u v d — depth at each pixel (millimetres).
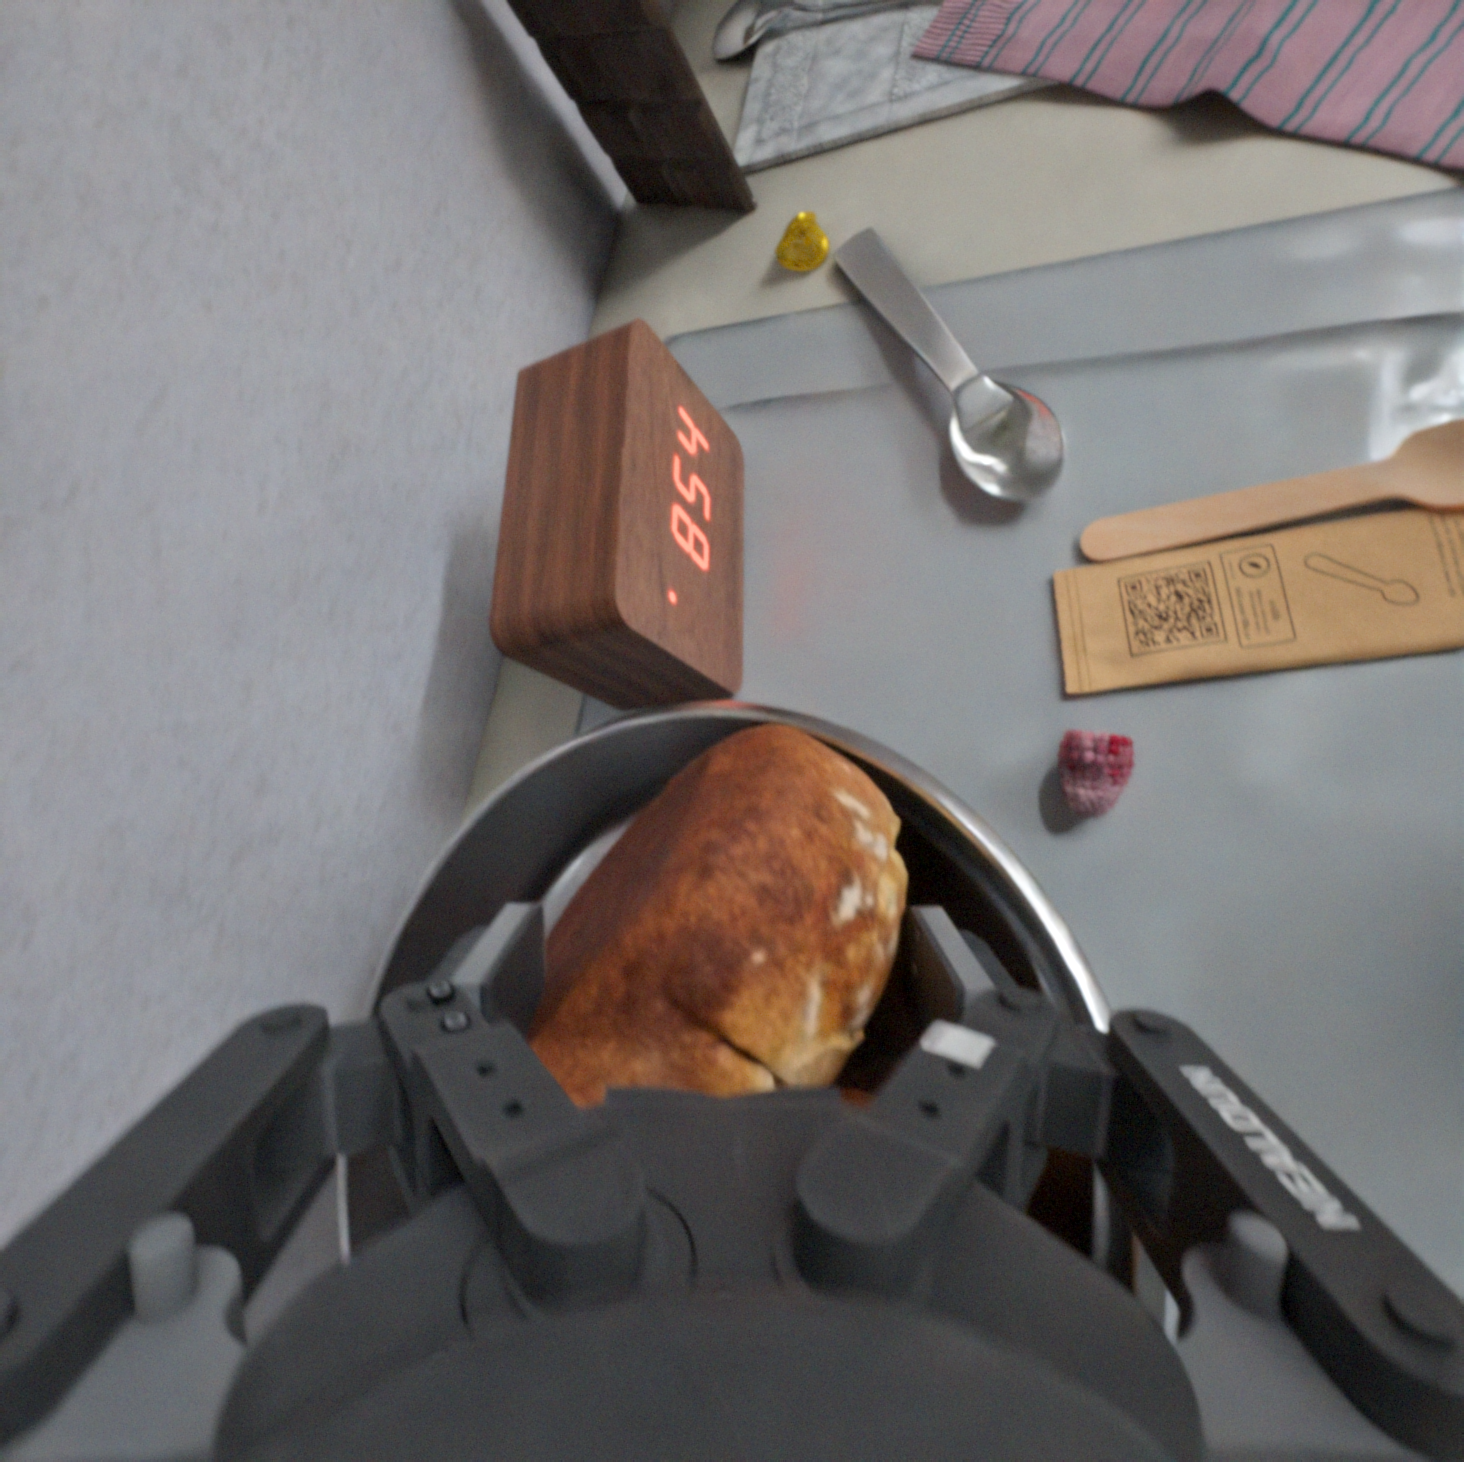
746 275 314
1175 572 208
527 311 312
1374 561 189
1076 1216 169
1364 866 176
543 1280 67
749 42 342
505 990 136
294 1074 104
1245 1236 78
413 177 261
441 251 273
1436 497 187
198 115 203
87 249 184
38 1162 188
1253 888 184
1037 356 248
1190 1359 73
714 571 250
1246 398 216
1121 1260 141
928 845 204
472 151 282
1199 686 201
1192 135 246
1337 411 205
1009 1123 97
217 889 220
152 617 201
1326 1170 87
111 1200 79
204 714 214
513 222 302
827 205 305
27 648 179
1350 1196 83
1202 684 201
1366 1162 163
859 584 252
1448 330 199
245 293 217
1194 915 188
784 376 290
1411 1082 163
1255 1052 176
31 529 179
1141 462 224
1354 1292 71
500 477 305
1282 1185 85
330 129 235
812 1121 95
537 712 297
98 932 195
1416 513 189
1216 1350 73
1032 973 185
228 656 219
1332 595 191
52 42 176
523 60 301
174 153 199
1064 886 202
